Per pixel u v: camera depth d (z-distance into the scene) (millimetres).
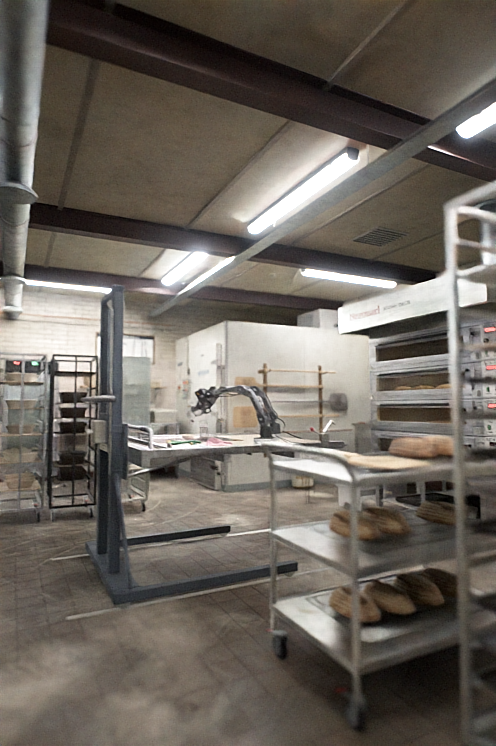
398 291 4372
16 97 2064
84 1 2120
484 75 2623
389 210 4435
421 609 2122
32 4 1609
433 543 2007
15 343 7342
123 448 3065
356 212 4478
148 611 2686
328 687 1955
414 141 2811
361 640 1844
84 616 2621
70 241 5236
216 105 2876
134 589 2765
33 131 2417
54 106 2880
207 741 1643
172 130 3135
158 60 2227
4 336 7280
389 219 4649
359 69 2572
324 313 7742
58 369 7023
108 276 6560
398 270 6225
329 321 7776
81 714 1790
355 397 7474
